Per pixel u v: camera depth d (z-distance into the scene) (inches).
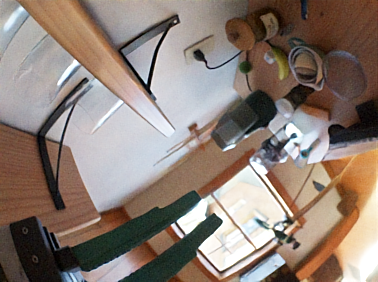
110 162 26.70
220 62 23.00
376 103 7.44
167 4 9.80
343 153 15.25
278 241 43.46
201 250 65.59
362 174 41.24
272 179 65.31
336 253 90.26
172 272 2.53
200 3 11.33
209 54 19.61
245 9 14.79
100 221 50.08
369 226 39.79
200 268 58.55
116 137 21.86
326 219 56.70
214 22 14.65
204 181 69.19
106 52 3.99
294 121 22.66
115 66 4.71
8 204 4.14
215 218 4.11
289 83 18.40
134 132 24.32
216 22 14.80
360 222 48.18
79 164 19.95
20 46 4.19
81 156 18.95
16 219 4.21
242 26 11.41
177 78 20.09
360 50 6.43
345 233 47.56
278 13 11.66
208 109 37.46
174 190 69.59
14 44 3.64
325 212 57.80
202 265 58.89
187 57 17.27
